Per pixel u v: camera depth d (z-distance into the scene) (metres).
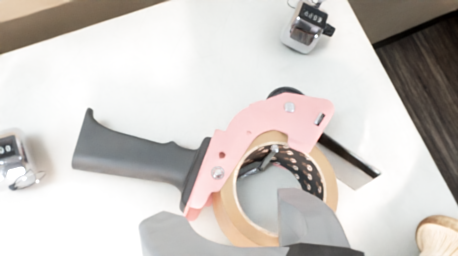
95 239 0.393
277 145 0.392
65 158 0.404
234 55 0.465
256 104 0.393
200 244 0.215
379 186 0.465
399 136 0.485
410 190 0.472
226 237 0.419
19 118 0.404
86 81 0.425
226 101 0.451
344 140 0.469
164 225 0.243
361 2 0.984
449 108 1.619
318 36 0.445
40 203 0.391
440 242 0.405
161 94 0.438
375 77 0.496
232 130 0.381
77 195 0.399
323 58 0.488
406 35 1.627
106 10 0.530
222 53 0.463
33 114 0.407
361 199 0.457
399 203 0.466
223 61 0.461
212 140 0.376
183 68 0.450
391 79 1.595
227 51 0.465
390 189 0.467
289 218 0.255
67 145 0.407
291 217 0.252
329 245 0.205
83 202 0.399
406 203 0.467
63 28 0.524
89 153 0.372
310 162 0.392
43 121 0.408
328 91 0.479
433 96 1.617
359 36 0.505
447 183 1.543
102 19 0.545
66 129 0.411
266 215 0.432
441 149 1.571
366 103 0.486
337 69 0.488
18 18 0.466
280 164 0.433
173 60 0.449
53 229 0.388
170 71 0.446
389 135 0.482
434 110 1.603
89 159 0.371
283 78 0.471
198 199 0.356
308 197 0.261
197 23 0.465
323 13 0.442
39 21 0.488
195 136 0.435
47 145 0.404
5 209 0.384
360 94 0.487
